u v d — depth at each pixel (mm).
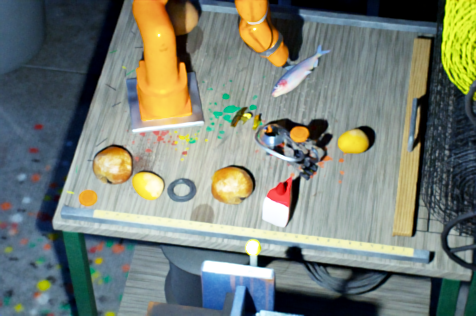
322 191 3145
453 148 2933
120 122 3302
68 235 3127
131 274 3699
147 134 3275
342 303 3624
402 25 3490
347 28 3515
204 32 3513
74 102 4440
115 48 3477
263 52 3259
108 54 3463
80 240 3150
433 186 2927
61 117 4396
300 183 3163
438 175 2895
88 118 3313
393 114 3307
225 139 3260
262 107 3330
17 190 4190
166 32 3109
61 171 4240
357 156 3217
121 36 3507
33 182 4211
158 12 3137
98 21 4701
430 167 2937
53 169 4246
